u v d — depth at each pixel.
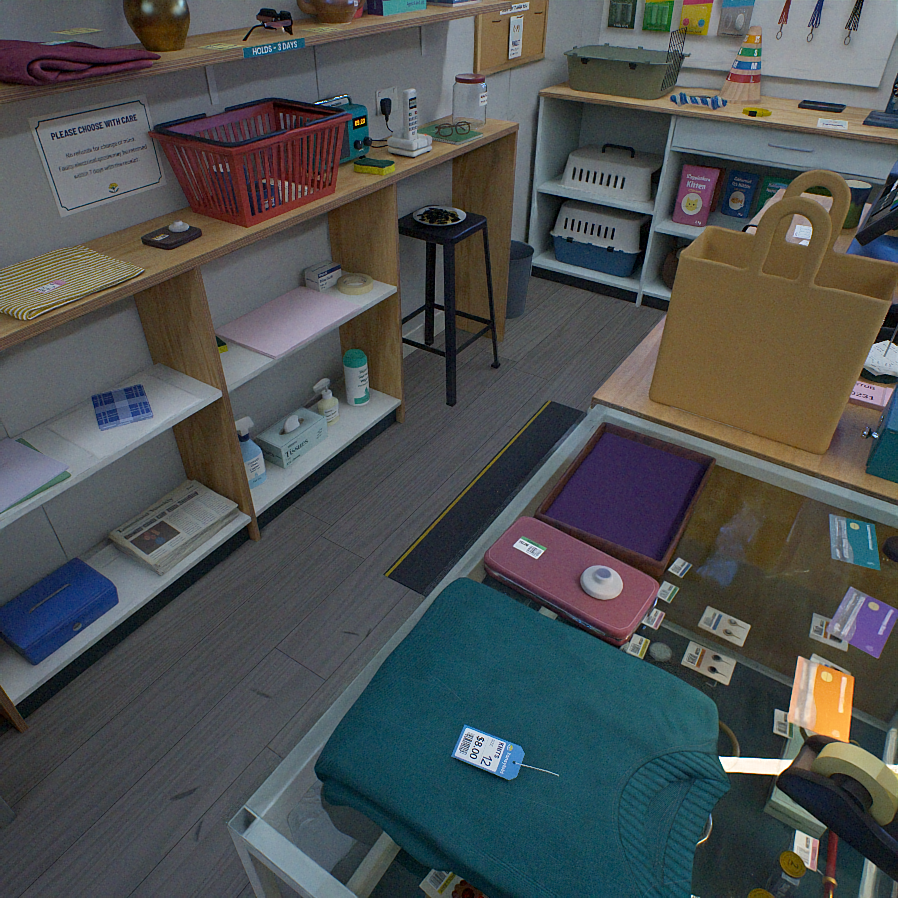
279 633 1.871
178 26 1.469
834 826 0.590
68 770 1.572
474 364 2.980
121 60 1.297
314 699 1.716
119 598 1.827
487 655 0.676
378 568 2.057
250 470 2.129
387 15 2.017
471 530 2.174
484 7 2.230
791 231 1.712
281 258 2.213
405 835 0.568
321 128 1.747
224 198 1.804
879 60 2.775
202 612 1.926
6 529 1.746
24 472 1.507
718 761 0.637
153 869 1.411
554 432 2.586
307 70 2.035
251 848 0.596
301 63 2.008
